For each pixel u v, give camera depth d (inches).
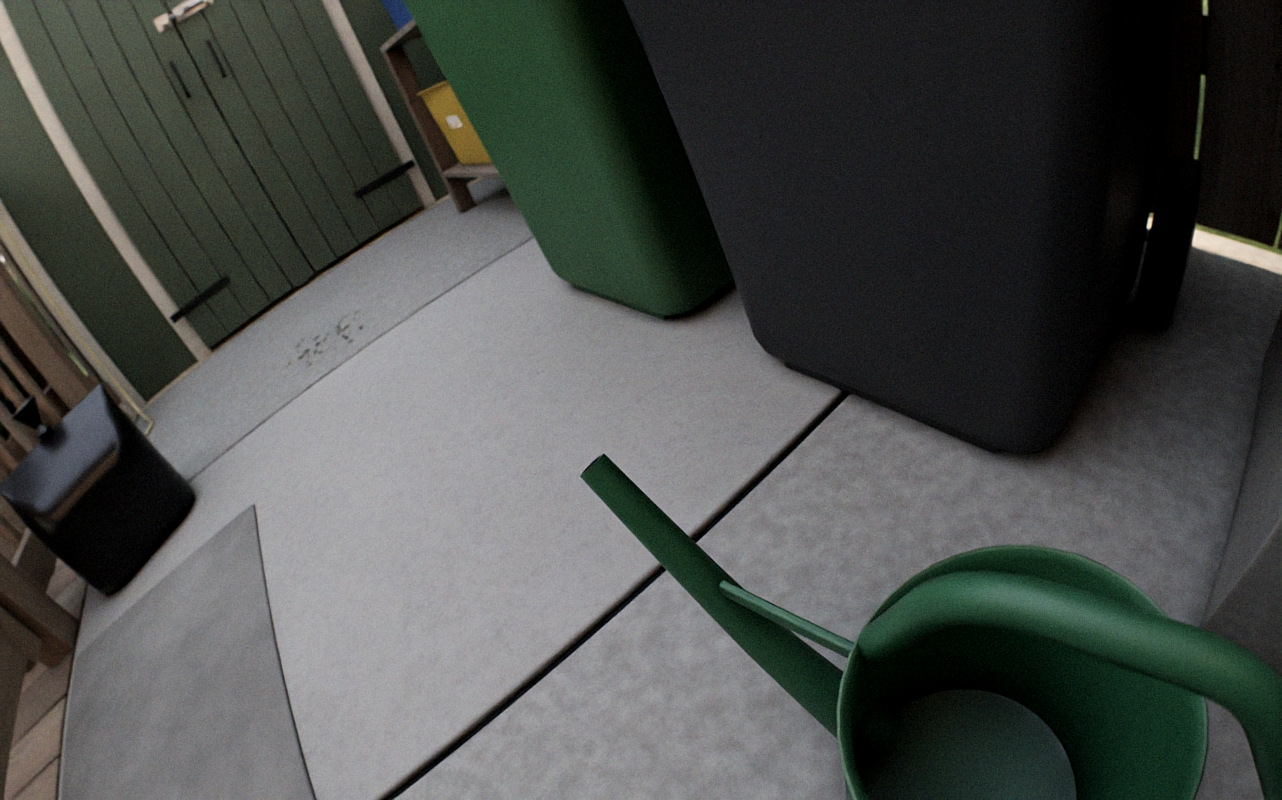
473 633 21.42
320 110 67.45
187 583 29.94
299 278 74.66
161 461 35.55
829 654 16.59
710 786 14.67
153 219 58.60
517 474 27.95
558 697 18.32
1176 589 13.34
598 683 18.32
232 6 54.07
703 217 30.32
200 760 19.41
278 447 39.50
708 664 17.68
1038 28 9.01
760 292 24.15
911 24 11.22
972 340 16.69
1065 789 10.97
